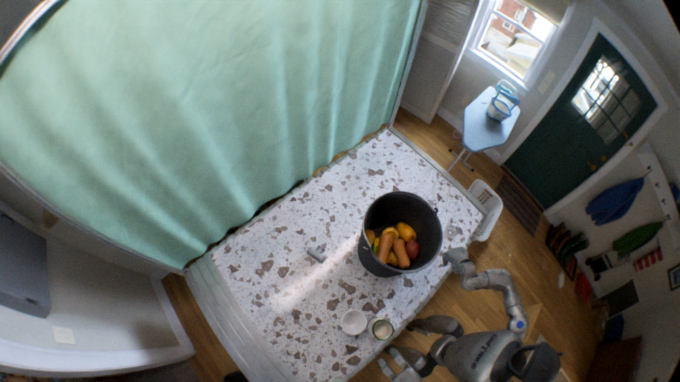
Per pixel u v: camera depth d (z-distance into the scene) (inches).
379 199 29.80
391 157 46.68
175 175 21.38
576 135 45.17
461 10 48.27
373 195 41.94
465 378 17.10
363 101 37.10
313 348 28.67
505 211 74.37
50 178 8.06
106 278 32.17
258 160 30.69
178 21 10.62
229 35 14.84
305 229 38.24
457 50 60.67
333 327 30.43
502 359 15.04
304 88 25.88
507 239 68.31
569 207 59.57
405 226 34.04
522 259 64.00
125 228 19.14
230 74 18.15
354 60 28.41
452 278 61.97
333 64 25.89
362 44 26.36
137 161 16.17
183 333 49.26
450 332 31.16
